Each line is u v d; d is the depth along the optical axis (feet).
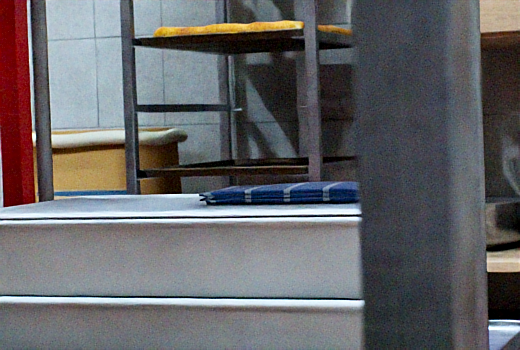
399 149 1.754
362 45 1.763
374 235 1.770
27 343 5.732
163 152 11.633
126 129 10.207
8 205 7.507
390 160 1.758
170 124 12.505
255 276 5.397
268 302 5.344
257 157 12.246
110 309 5.590
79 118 12.801
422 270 1.752
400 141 1.753
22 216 5.678
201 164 11.345
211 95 12.359
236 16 12.243
